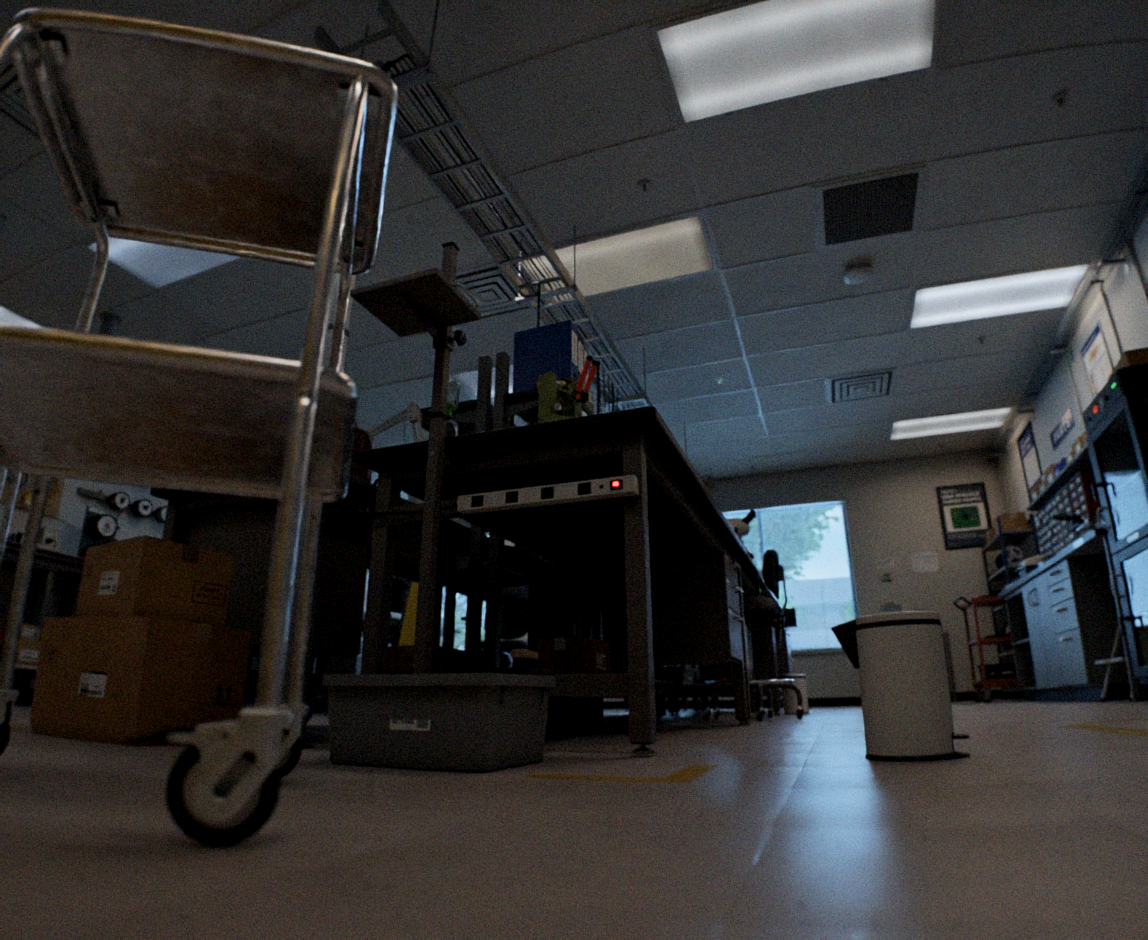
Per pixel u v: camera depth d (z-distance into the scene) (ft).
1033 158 10.678
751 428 22.294
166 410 2.509
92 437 2.752
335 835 1.936
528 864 1.639
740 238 13.033
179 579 5.382
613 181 11.555
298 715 3.252
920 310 15.403
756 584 13.220
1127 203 10.789
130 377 2.236
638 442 5.478
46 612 12.010
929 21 8.375
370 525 8.016
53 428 2.646
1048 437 18.149
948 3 8.091
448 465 5.961
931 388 19.408
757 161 11.082
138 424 2.631
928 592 23.544
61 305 14.534
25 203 11.212
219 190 3.351
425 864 1.620
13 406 2.423
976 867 1.416
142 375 2.225
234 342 16.553
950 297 14.851
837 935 1.064
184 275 13.754
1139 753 3.197
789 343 16.950
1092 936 0.907
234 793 1.706
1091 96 9.289
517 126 10.360
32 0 7.340
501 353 9.822
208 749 1.718
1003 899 1.166
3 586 11.267
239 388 2.345
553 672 5.882
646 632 4.999
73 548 12.718
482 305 15.092
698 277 14.263
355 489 7.088
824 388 19.404
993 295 14.712
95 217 3.352
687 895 1.351
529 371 9.640
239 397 2.416
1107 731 4.813
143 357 2.039
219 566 5.738
